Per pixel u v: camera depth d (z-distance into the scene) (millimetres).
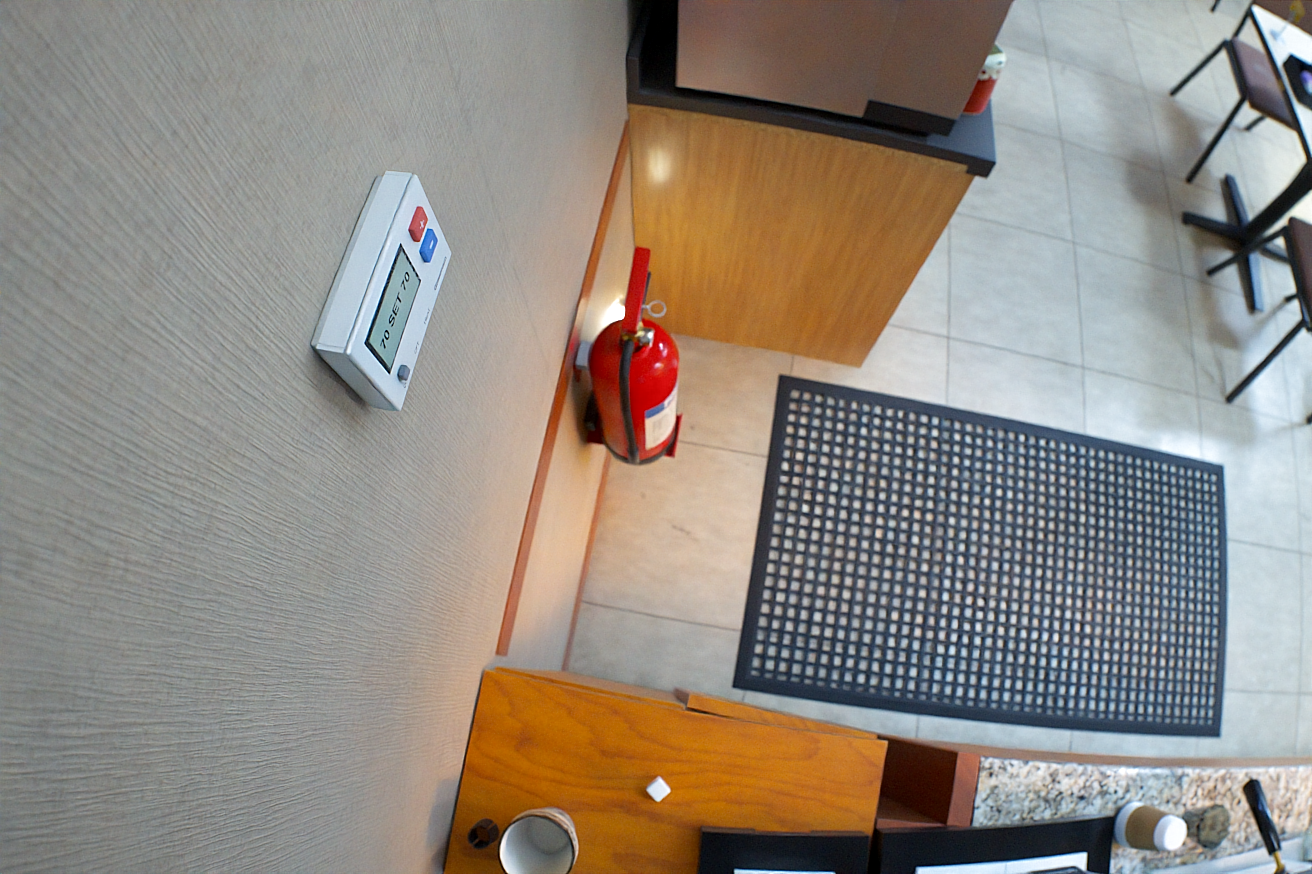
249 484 340
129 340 238
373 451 487
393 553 551
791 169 1301
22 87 158
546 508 1163
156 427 262
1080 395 1981
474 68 524
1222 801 805
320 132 341
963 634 1764
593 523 1784
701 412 1969
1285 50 1542
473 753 859
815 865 781
